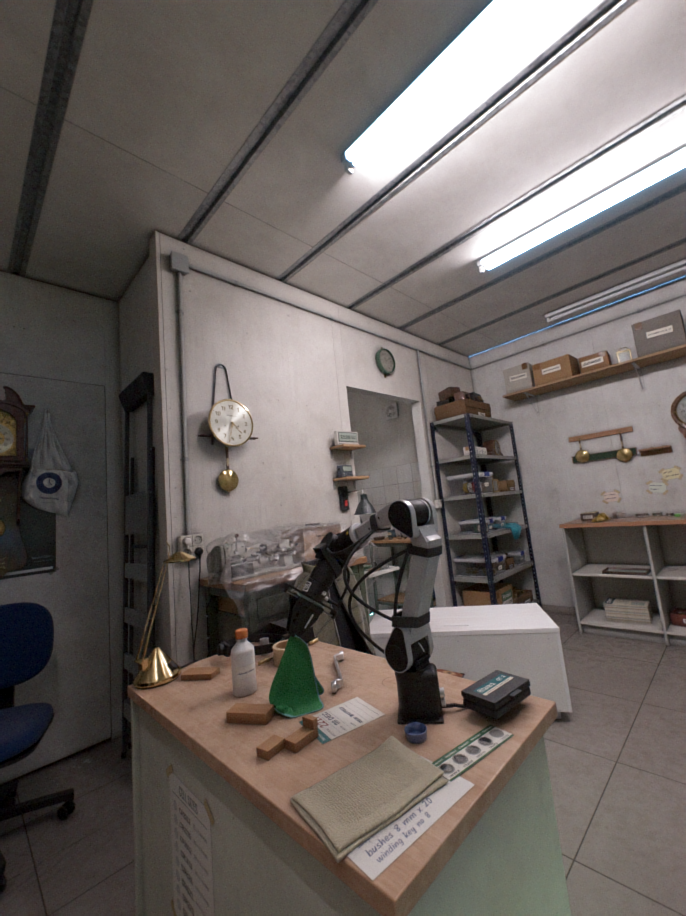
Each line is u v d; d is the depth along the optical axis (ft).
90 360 8.275
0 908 4.253
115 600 7.879
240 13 4.052
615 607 10.152
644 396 10.870
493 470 13.896
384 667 3.435
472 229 7.680
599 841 4.324
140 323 7.718
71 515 7.604
